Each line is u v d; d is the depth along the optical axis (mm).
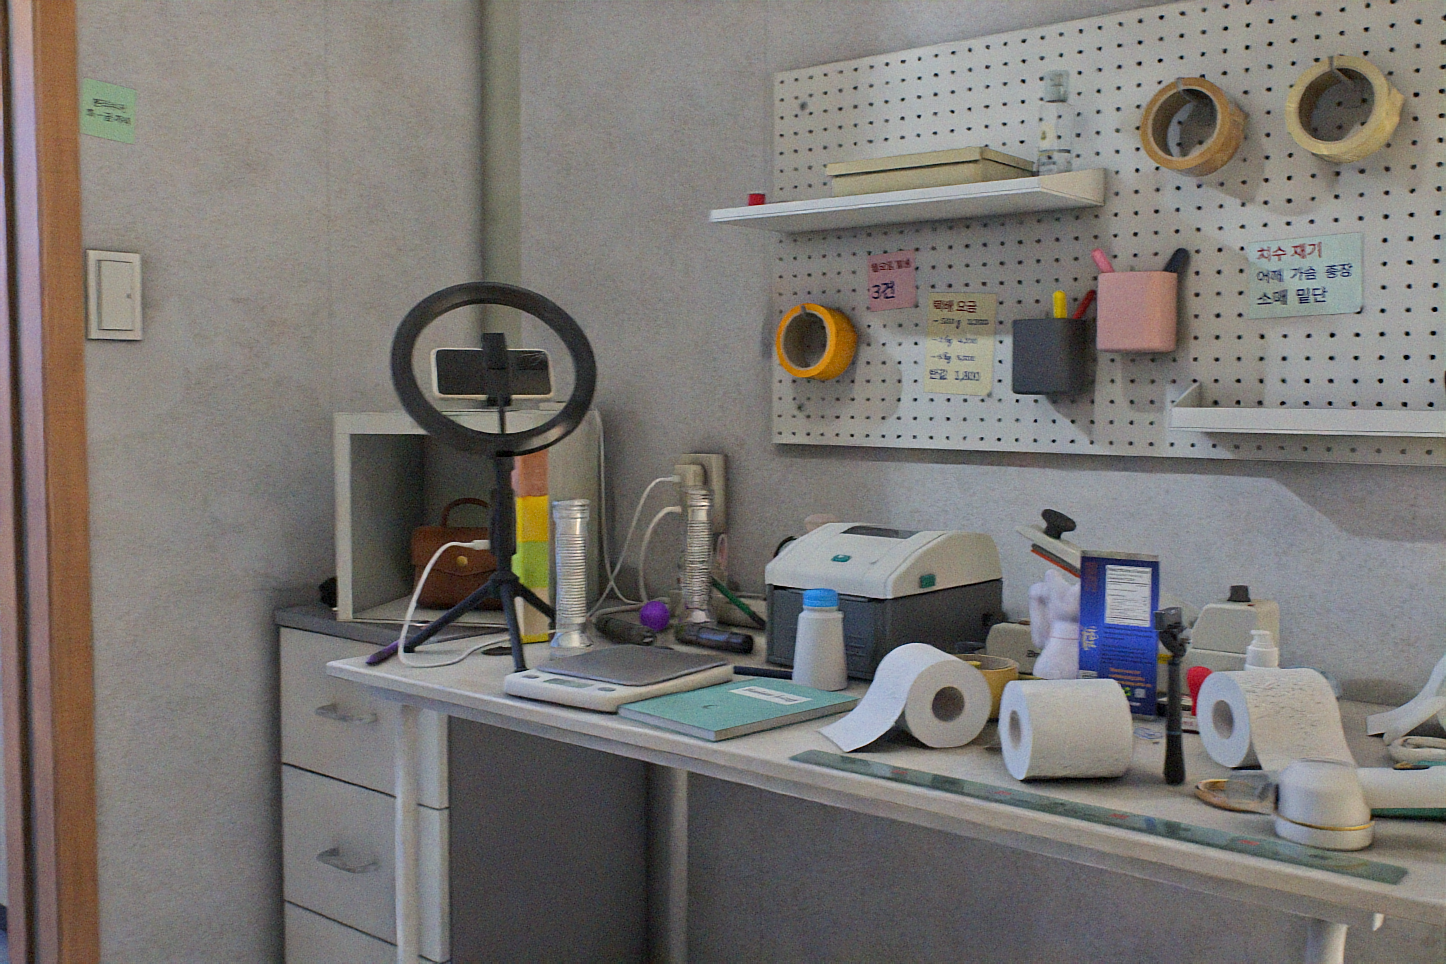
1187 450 1628
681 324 2143
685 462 2111
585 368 1816
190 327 2018
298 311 2154
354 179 2222
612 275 2232
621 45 2196
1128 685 1431
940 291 1828
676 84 2127
